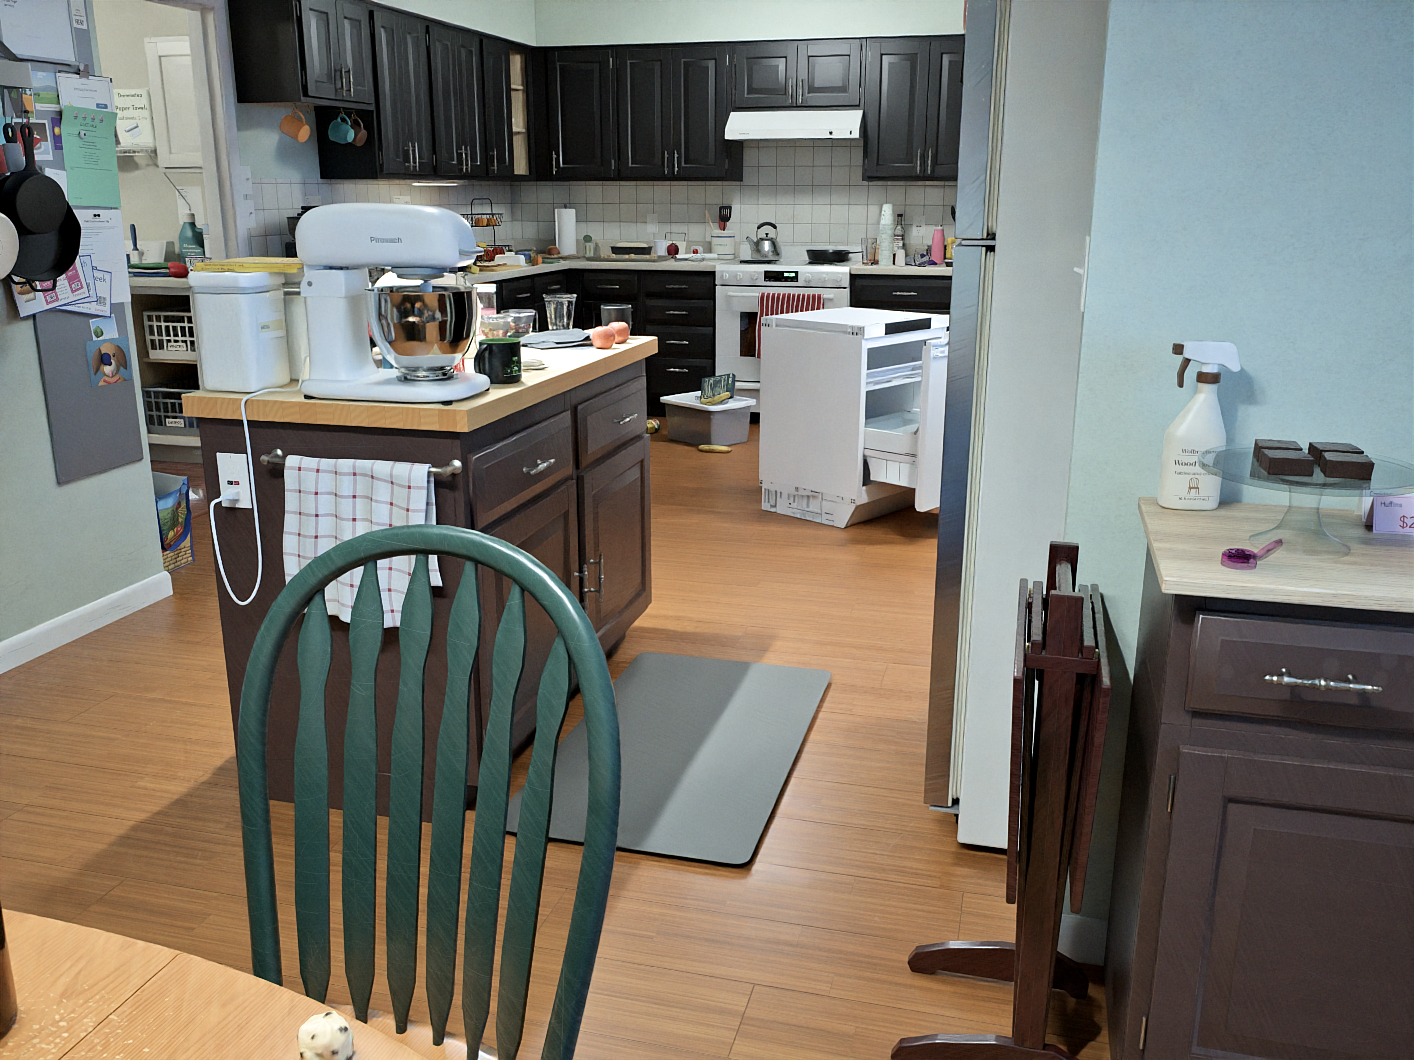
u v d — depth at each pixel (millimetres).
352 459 2403
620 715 3129
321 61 5101
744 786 2758
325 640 1291
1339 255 1774
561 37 7056
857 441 4783
